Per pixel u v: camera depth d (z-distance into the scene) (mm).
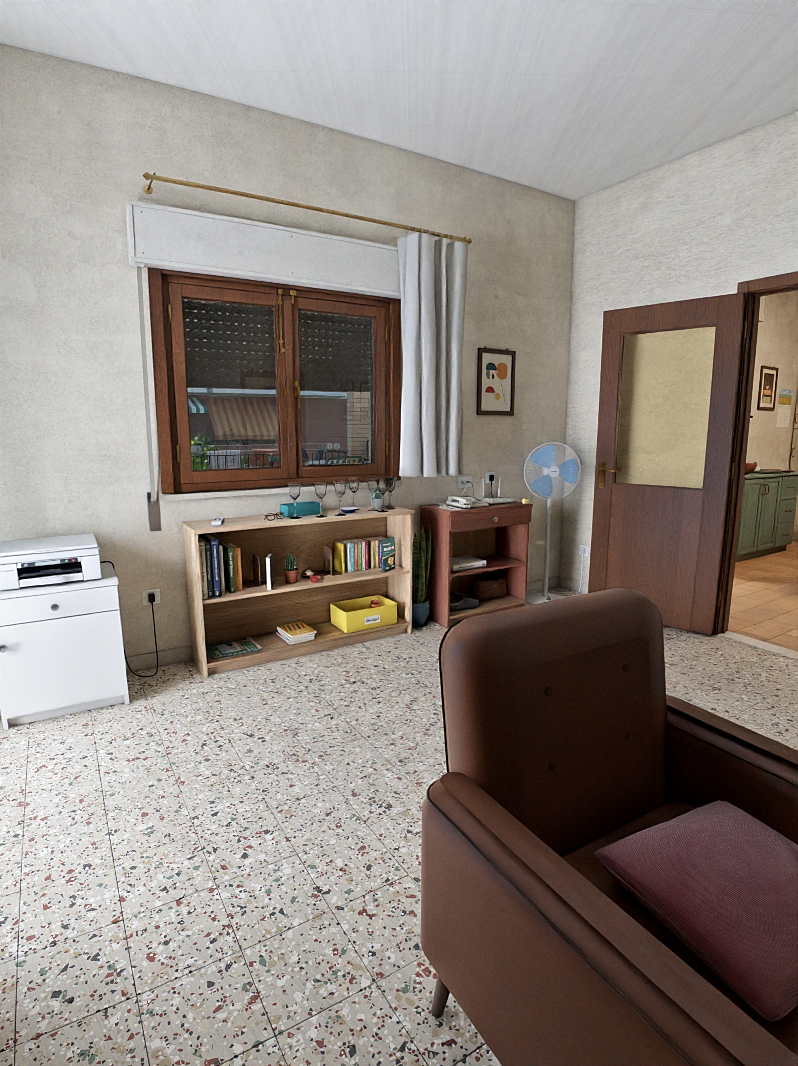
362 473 3619
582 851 1151
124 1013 1217
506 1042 914
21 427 2621
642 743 1311
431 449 3498
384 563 3507
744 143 3125
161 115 2709
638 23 2270
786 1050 591
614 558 3927
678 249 3544
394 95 2835
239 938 1423
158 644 3110
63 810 1907
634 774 1299
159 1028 1187
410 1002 1257
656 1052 645
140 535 2976
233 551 3049
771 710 2592
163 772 2140
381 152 3335
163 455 2961
